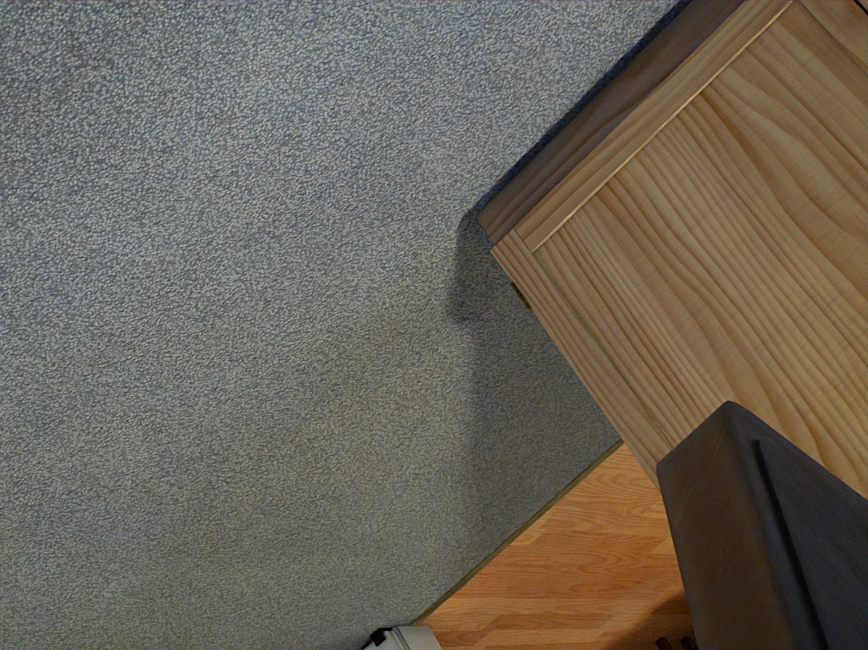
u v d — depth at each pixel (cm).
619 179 233.0
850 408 209.3
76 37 180.1
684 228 226.1
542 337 293.1
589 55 232.3
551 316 235.3
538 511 356.5
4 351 217.3
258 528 295.2
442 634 386.5
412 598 359.2
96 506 260.5
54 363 225.0
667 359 224.7
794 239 216.9
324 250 236.8
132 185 204.2
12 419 230.3
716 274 222.4
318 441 281.0
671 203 227.8
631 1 227.2
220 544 292.5
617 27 230.4
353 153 222.2
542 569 386.5
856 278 211.3
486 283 267.9
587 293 233.2
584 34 227.7
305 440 278.4
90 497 257.4
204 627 316.4
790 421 213.5
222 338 241.2
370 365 269.7
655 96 231.0
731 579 6.1
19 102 183.4
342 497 302.6
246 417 262.5
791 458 7.0
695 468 6.8
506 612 397.2
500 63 223.1
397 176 231.6
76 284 213.9
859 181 213.0
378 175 229.1
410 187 235.4
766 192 220.1
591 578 409.4
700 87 227.2
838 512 6.9
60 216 201.9
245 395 257.1
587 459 347.9
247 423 264.1
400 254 247.9
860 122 214.1
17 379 223.6
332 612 342.6
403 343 269.5
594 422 334.5
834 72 217.1
